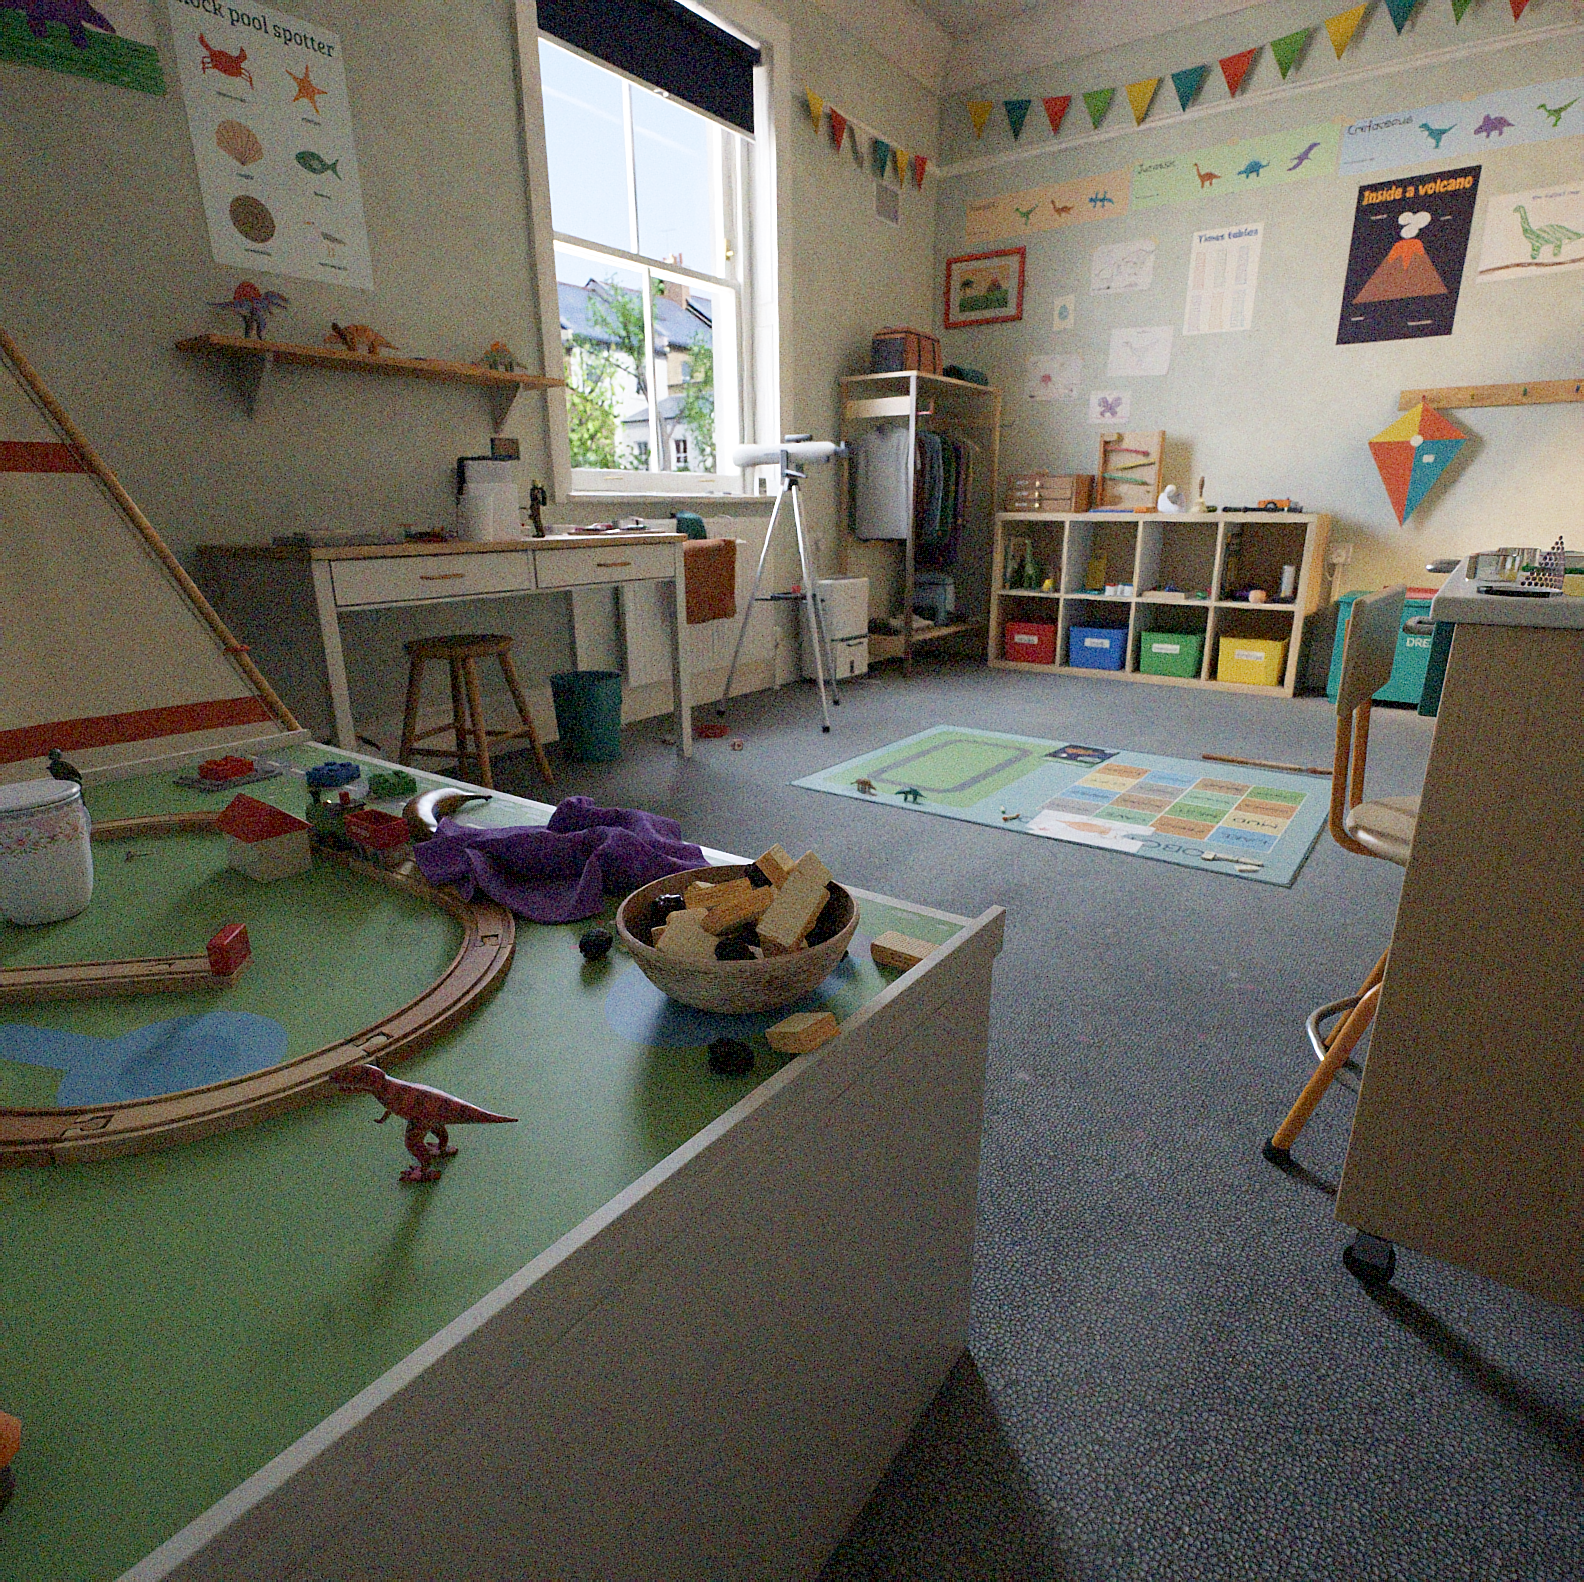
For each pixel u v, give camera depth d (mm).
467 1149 523
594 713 3008
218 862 956
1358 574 4115
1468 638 798
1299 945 1760
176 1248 453
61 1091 577
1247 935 1804
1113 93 4210
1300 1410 851
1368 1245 974
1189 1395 867
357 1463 351
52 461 1516
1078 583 4683
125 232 2118
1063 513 4443
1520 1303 963
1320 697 4059
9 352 1483
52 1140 517
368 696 2785
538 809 1120
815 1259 623
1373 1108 941
